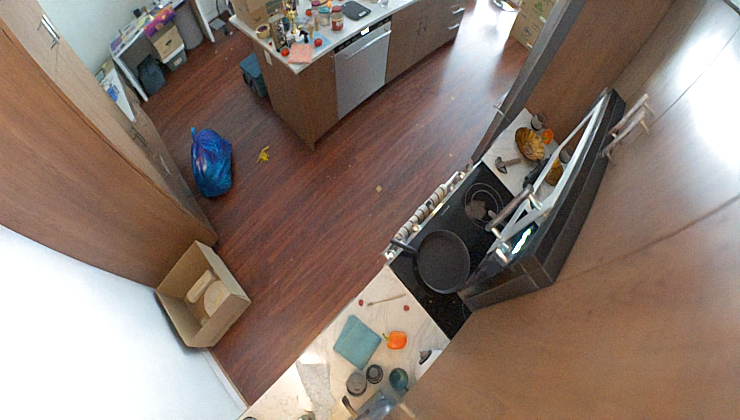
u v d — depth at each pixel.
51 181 0.737
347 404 1.032
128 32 2.014
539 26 2.462
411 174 2.400
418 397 0.648
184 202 1.749
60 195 0.817
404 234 1.493
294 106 2.072
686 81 0.204
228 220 2.327
